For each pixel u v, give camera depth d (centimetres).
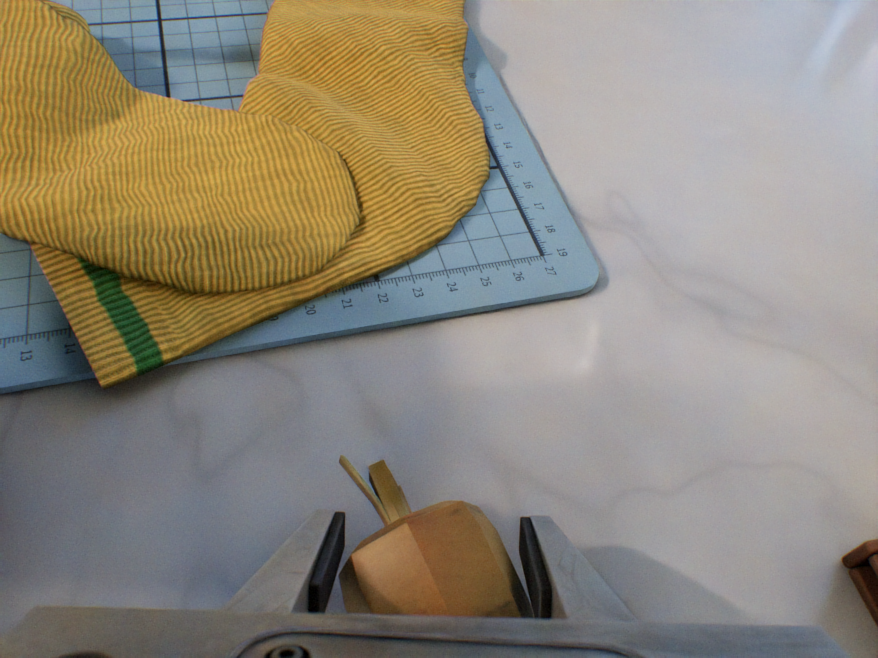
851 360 20.8
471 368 19.4
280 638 6.0
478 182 23.1
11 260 19.8
